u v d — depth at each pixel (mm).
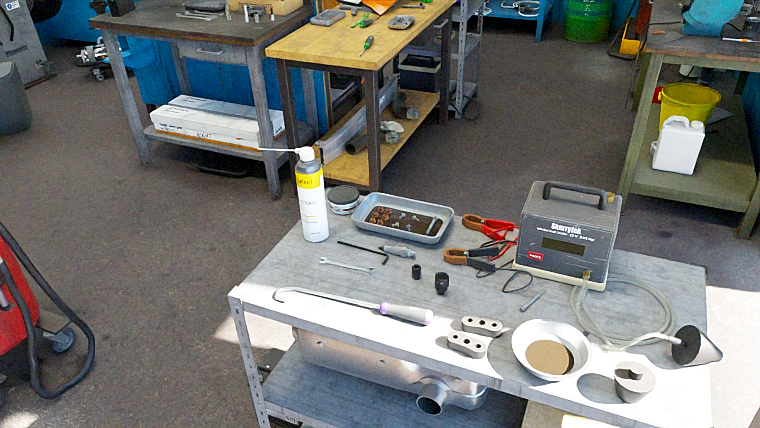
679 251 2729
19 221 3127
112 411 2096
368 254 1434
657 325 1207
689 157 2847
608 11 5025
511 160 3485
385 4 3123
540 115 3978
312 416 1475
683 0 2441
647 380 1031
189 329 2420
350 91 3928
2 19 4423
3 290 2025
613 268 1359
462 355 1159
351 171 3049
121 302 2571
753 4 2879
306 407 1498
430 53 3782
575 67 4681
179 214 3130
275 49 2721
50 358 2315
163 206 3200
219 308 2518
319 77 3419
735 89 3667
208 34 2800
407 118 3526
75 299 2598
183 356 2300
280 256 1439
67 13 5258
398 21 2982
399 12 3152
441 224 1506
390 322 1240
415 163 3495
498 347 1173
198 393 2149
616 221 1228
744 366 2164
